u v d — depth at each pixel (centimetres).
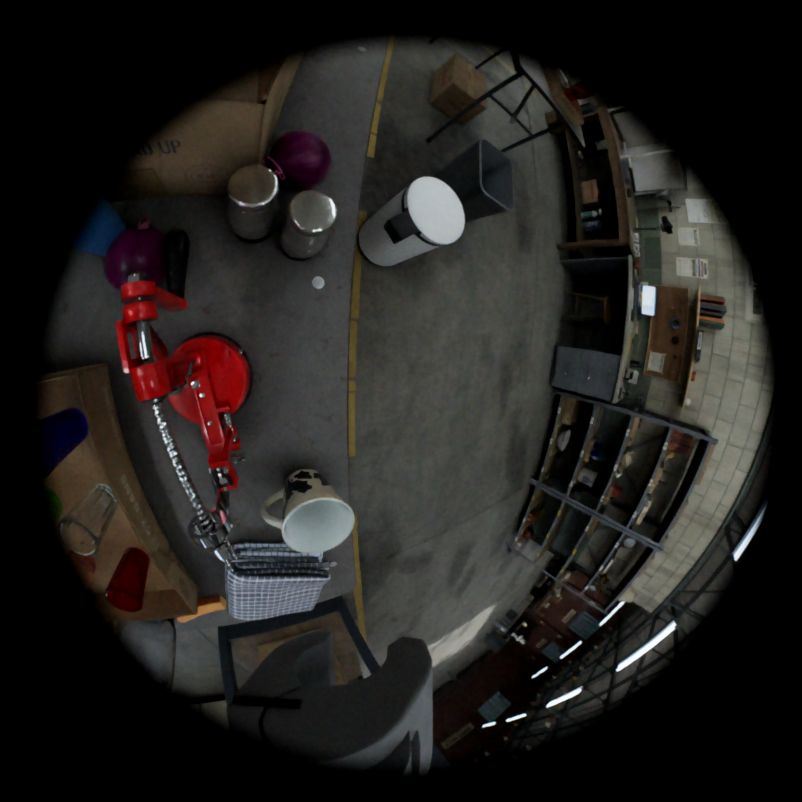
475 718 753.8
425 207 61.3
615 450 211.2
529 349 190.0
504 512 258.2
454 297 130.9
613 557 180.7
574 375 199.5
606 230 179.4
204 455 24.7
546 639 1009.1
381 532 151.5
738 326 84.2
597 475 220.9
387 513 149.2
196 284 19.4
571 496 242.4
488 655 1247.4
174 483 22.7
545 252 172.9
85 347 12.6
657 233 131.3
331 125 19.5
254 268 22.6
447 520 191.4
